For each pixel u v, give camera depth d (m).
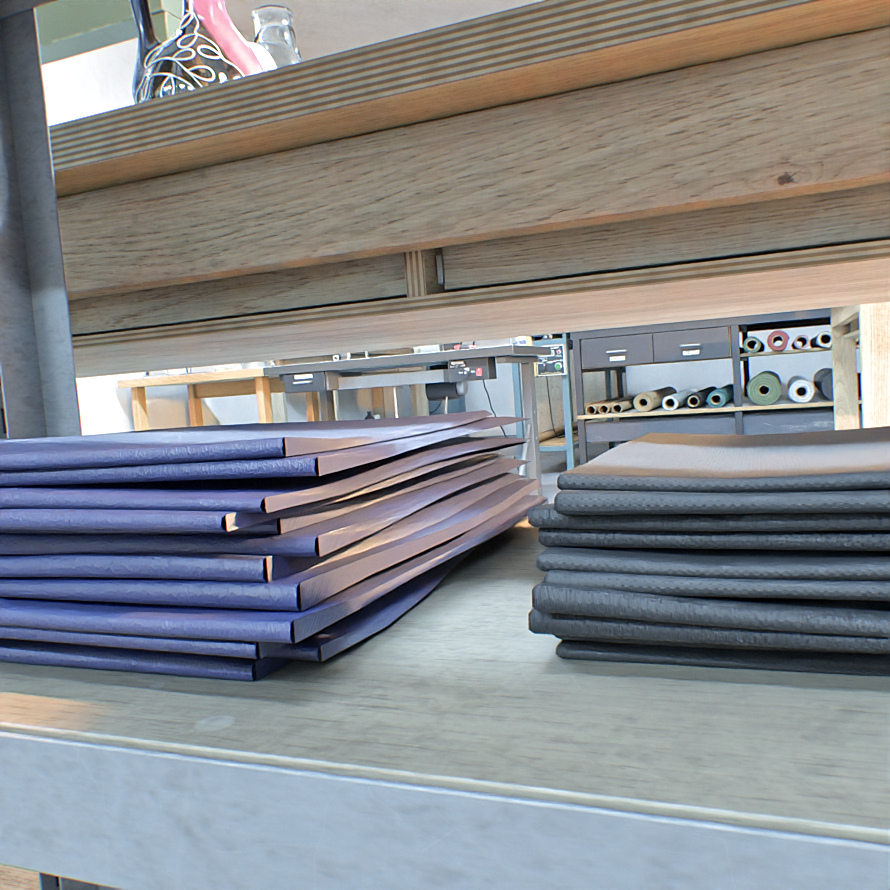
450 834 0.182
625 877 0.168
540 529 0.255
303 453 0.253
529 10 0.526
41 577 0.286
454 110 0.605
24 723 0.235
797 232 0.593
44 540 0.278
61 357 0.656
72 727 0.229
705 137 0.550
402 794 0.186
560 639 0.274
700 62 0.545
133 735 0.220
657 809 0.167
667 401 4.851
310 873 0.198
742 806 0.163
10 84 0.647
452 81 0.550
